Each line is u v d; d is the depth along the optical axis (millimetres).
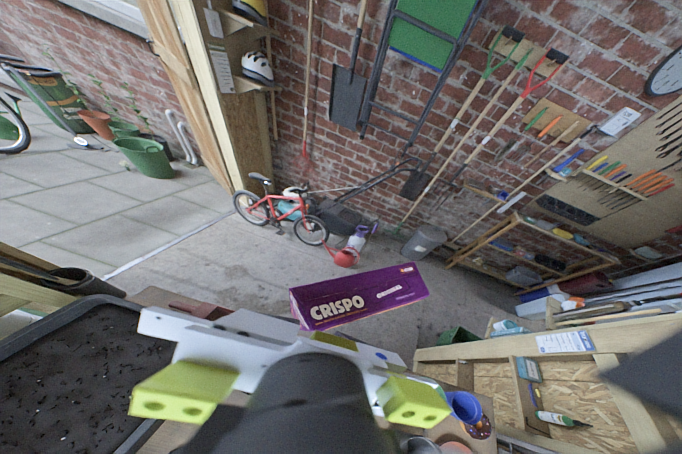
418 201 1804
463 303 2078
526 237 1881
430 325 1763
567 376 675
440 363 1302
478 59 1041
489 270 2269
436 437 487
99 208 1515
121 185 1712
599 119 1107
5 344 294
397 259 2209
